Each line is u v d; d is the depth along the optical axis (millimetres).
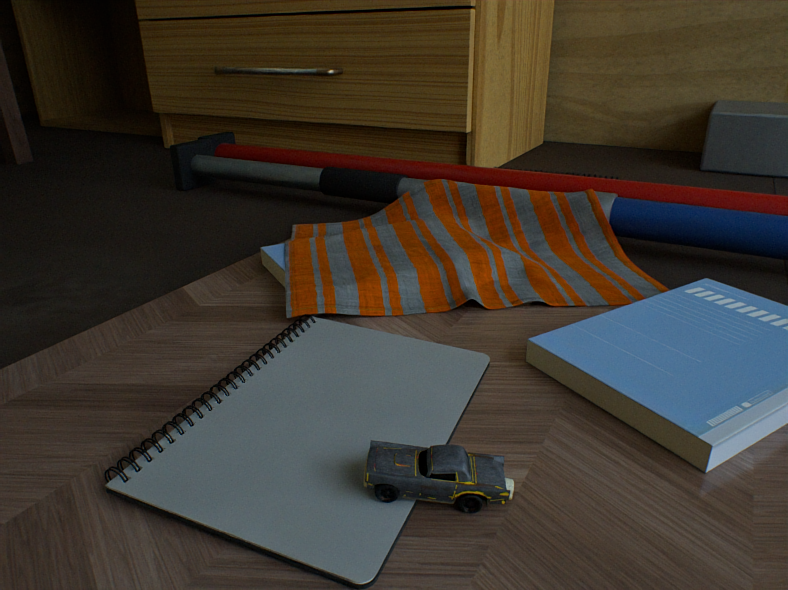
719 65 1089
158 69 1185
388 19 910
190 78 1152
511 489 294
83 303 531
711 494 298
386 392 377
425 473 287
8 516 291
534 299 506
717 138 965
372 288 509
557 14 1193
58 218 787
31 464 327
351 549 264
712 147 973
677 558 262
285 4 989
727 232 570
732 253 627
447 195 709
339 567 255
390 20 909
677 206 597
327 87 1007
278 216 779
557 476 313
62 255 651
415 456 298
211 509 284
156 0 1123
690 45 1100
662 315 447
